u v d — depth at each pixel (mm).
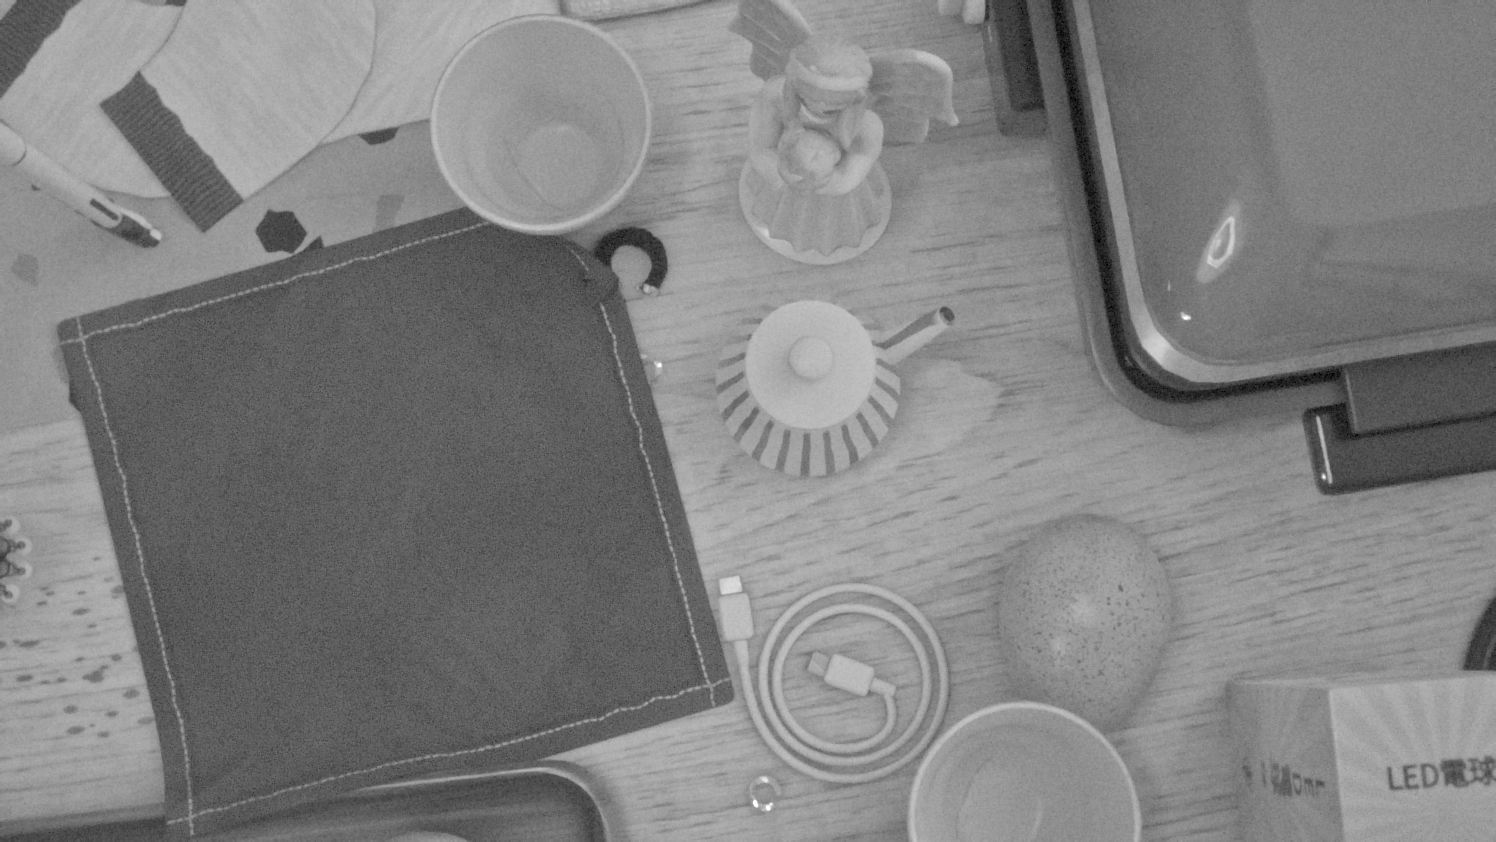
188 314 648
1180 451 644
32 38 659
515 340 647
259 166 652
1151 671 592
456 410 645
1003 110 623
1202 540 640
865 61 515
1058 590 583
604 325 647
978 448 644
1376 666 635
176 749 626
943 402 646
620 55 600
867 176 615
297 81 655
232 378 645
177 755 625
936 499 642
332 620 635
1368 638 636
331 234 653
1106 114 571
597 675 633
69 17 659
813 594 634
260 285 649
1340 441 588
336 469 642
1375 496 642
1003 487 642
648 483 641
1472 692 516
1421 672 581
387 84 657
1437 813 512
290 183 655
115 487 641
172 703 631
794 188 555
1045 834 615
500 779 613
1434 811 512
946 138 658
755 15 534
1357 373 579
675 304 650
